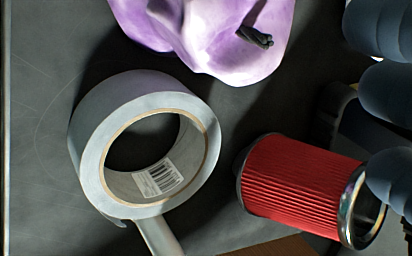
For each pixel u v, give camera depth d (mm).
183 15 146
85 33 225
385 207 289
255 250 1535
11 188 251
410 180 63
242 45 160
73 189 278
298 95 364
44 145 248
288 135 388
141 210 265
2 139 238
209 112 252
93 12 222
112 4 209
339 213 252
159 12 161
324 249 2659
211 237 407
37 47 215
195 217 374
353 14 52
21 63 215
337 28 345
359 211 263
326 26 335
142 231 292
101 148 221
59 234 292
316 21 325
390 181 66
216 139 269
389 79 61
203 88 296
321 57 353
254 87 326
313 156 291
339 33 350
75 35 223
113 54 241
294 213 285
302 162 289
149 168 304
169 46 223
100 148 221
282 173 294
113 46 239
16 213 262
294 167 289
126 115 219
